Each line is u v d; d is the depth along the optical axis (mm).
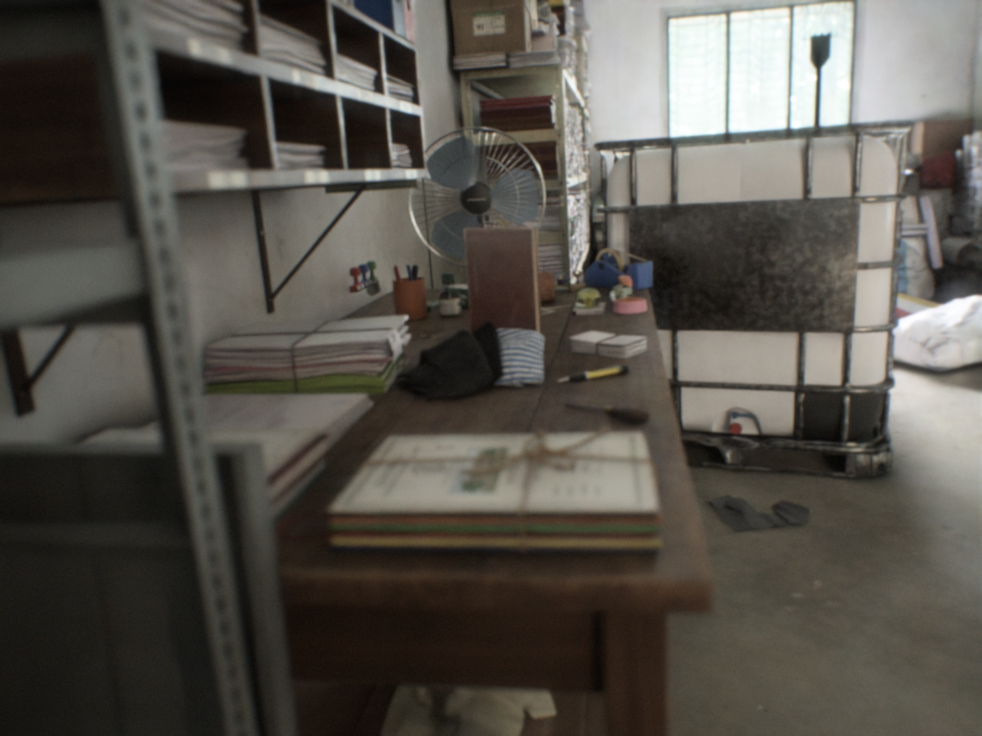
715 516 2486
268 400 1196
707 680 1702
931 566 2109
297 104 1191
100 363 1130
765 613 1939
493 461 829
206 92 948
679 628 1899
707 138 2585
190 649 736
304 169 1117
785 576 2104
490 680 767
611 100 6479
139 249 519
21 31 530
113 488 714
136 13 510
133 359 1206
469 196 2448
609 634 714
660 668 715
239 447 665
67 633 746
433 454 868
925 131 5800
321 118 1191
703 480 2773
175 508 609
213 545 591
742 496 2621
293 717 730
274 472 832
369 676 788
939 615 1886
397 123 1681
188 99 953
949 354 3841
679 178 2685
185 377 559
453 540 719
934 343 3890
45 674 768
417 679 780
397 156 1580
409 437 932
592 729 1247
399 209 2665
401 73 1654
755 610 1954
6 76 712
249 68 898
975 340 3885
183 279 559
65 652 759
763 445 2801
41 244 538
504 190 2496
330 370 1284
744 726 1557
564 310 1945
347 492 775
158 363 579
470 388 1229
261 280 1638
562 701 1305
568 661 748
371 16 1482
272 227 1695
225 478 694
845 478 2715
